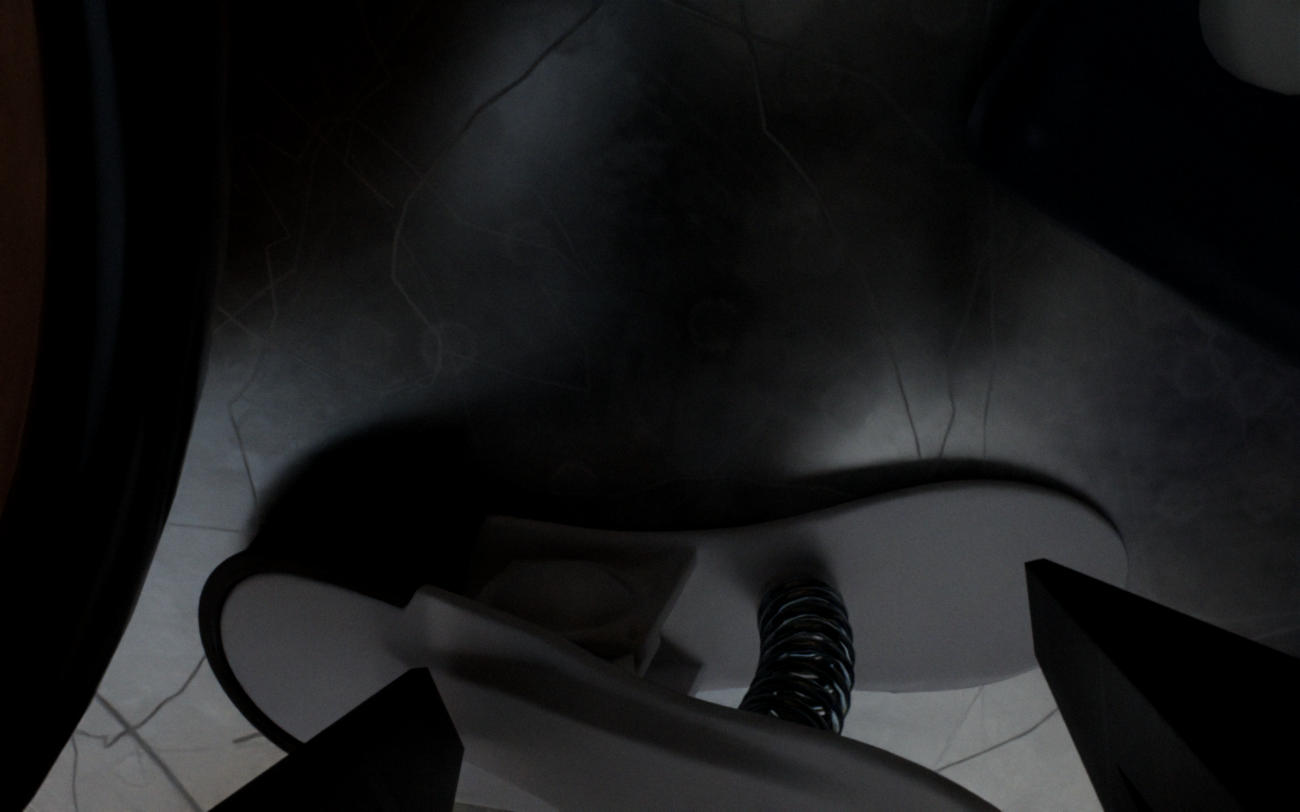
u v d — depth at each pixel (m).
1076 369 0.120
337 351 0.122
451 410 0.124
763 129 0.112
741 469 0.125
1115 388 0.121
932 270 0.117
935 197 0.114
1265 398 0.121
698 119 0.112
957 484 0.122
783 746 0.090
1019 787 0.140
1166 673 0.076
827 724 0.105
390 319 0.120
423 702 0.104
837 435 0.124
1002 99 0.100
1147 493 0.125
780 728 0.090
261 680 0.125
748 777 0.092
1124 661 0.079
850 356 0.120
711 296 0.118
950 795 0.082
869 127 0.112
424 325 0.120
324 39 0.110
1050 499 0.123
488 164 0.114
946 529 0.124
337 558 0.114
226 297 0.120
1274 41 0.088
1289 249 0.101
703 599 0.125
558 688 0.104
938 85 0.110
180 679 0.137
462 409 0.124
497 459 0.126
